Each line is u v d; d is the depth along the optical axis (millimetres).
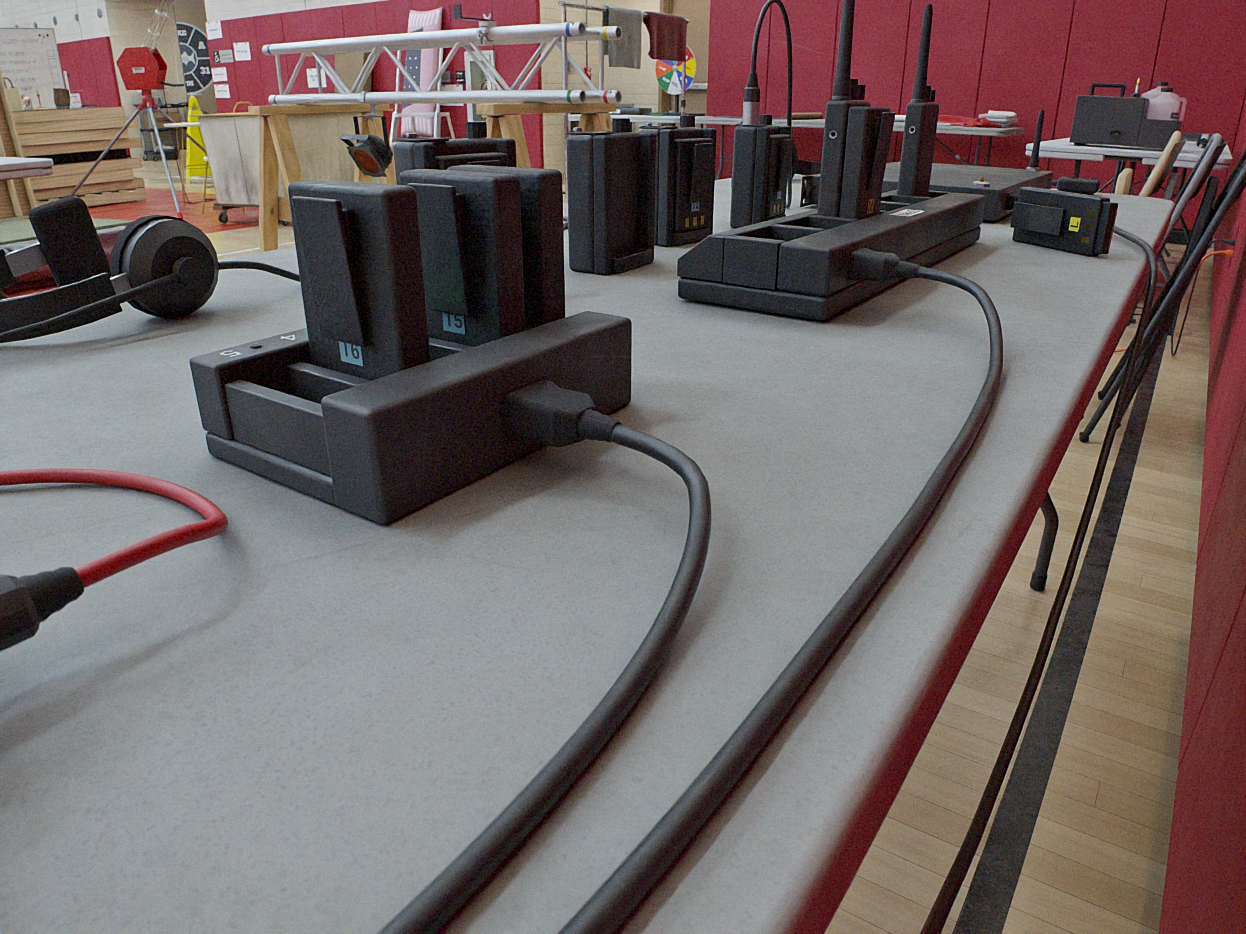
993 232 999
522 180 380
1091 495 715
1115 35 5581
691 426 397
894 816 1109
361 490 302
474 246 370
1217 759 789
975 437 378
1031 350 524
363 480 299
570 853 173
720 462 359
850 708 215
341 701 216
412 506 311
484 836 167
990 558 288
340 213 311
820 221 705
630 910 156
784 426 398
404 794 187
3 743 197
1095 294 683
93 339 538
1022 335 557
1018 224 918
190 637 240
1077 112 3343
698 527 272
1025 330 570
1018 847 1057
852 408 422
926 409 422
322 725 207
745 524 307
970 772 1182
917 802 1131
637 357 500
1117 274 768
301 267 348
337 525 304
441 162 584
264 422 328
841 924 959
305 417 311
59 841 171
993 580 294
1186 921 701
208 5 10987
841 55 665
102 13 12508
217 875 165
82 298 531
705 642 241
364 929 155
